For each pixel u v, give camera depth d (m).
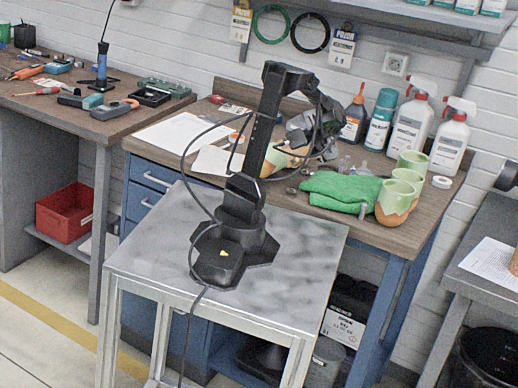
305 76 1.354
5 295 2.742
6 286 2.796
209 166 1.886
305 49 2.132
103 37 2.717
